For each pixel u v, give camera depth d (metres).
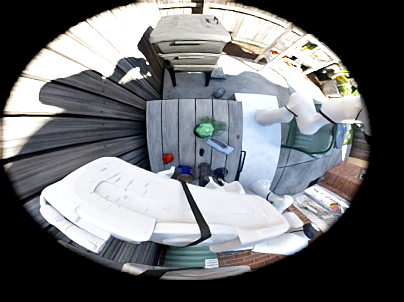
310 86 0.776
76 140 0.191
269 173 0.646
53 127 0.115
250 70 0.868
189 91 0.977
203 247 0.350
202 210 0.052
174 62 0.495
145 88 0.624
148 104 0.484
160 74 0.901
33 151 0.059
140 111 0.613
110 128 0.349
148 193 0.056
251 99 0.553
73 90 0.145
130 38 0.222
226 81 0.930
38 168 0.064
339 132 0.285
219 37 0.212
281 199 0.343
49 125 0.103
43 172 0.074
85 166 0.051
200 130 0.356
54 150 0.124
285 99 0.910
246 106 0.565
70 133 0.170
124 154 0.462
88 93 0.215
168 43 0.280
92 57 0.136
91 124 0.248
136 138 0.582
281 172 1.109
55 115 0.121
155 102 0.481
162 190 0.065
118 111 0.391
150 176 0.079
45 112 0.085
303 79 0.769
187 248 0.340
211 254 0.251
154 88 0.826
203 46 0.310
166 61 0.474
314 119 0.184
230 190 0.271
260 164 0.633
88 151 0.237
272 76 0.853
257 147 0.611
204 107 0.476
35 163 0.059
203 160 0.526
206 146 0.512
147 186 0.064
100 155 0.290
